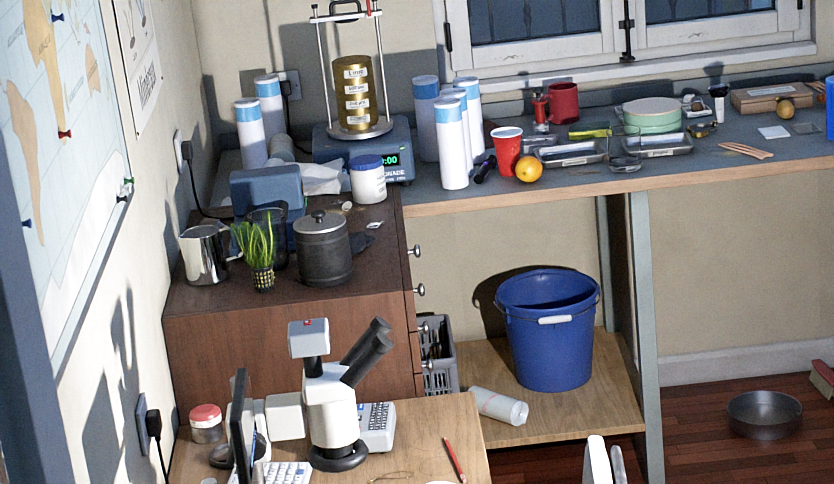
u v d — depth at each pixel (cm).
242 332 298.2
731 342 450.6
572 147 384.5
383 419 282.8
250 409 229.7
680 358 450.6
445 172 367.7
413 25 413.4
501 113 421.4
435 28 418.6
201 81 410.6
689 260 441.0
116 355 248.8
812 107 399.2
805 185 434.6
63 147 223.4
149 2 330.2
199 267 308.4
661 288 443.6
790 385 445.8
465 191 366.6
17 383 144.1
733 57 419.4
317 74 416.9
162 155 324.5
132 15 304.5
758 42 424.2
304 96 418.9
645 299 375.5
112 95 268.7
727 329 449.1
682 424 430.6
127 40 294.9
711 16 421.4
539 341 402.0
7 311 141.6
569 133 395.2
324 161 370.6
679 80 421.2
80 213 229.7
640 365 382.6
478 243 436.2
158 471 275.3
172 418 297.4
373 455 280.9
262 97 404.0
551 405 402.4
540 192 361.8
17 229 148.1
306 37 413.2
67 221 220.1
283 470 275.8
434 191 369.1
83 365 223.4
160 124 326.9
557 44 419.4
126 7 298.5
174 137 343.9
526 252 437.8
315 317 297.8
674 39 420.5
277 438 242.6
